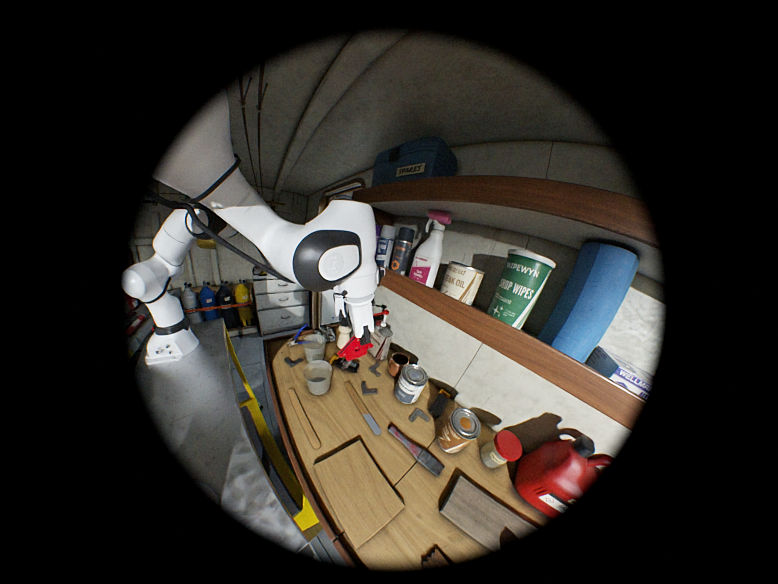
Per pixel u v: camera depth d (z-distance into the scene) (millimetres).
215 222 268
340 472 272
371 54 139
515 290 286
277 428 866
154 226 677
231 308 1428
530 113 194
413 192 381
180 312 335
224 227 299
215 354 417
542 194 184
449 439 364
